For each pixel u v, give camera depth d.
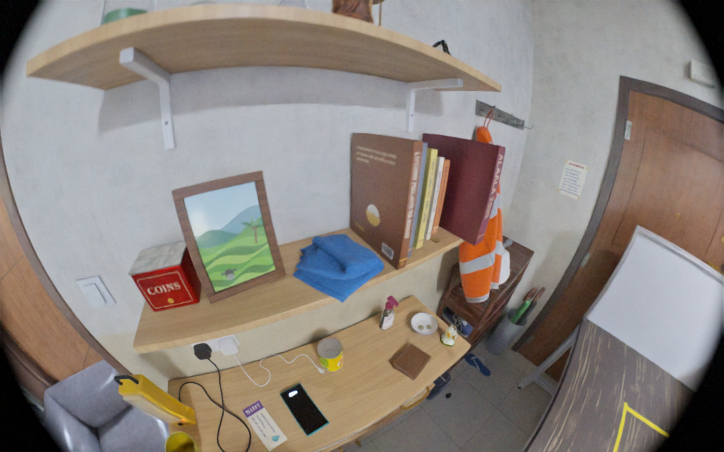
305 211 0.468
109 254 0.240
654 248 0.339
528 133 1.023
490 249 0.686
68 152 0.139
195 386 0.403
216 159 0.327
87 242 0.202
